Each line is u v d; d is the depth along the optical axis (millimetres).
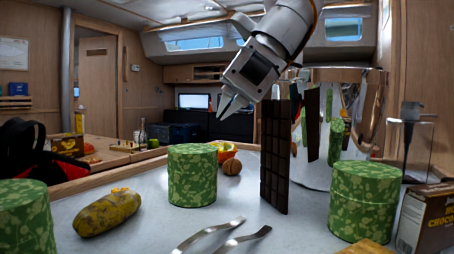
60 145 1123
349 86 339
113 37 2807
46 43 2068
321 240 251
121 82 2902
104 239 239
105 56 2845
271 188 342
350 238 243
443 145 1162
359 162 288
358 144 365
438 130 1172
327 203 349
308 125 381
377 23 1921
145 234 256
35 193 163
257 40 334
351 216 242
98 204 253
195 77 3357
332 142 367
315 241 250
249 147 706
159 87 3527
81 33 2881
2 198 146
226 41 2641
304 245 243
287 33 323
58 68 2203
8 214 133
